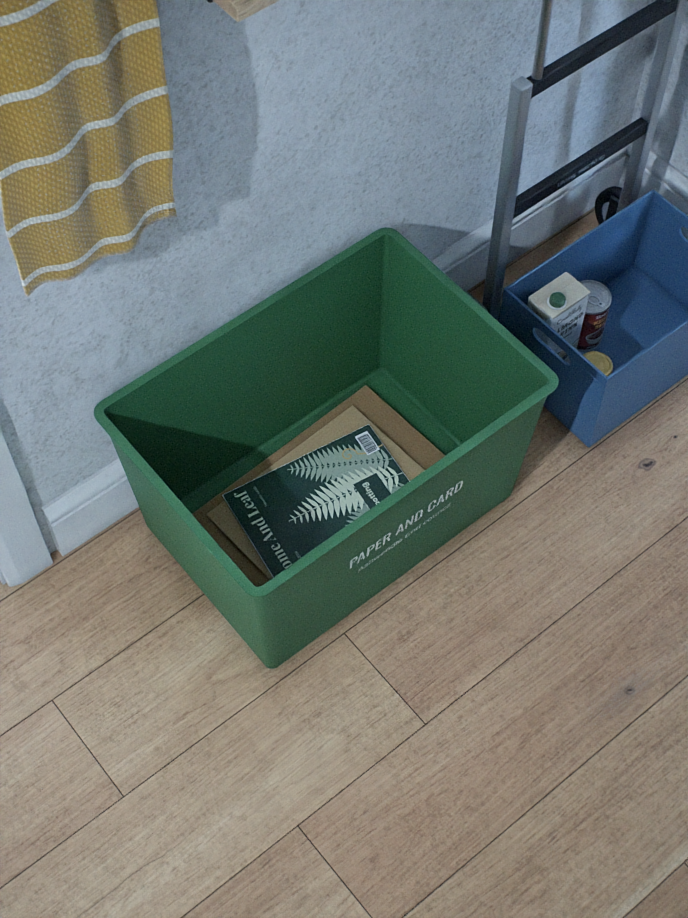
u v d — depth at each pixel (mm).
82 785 2034
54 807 2016
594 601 2196
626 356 2448
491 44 2083
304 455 2313
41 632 2170
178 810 2013
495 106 2210
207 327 2099
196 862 1972
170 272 1944
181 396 2108
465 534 2264
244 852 1979
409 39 1941
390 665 2137
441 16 1953
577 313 2305
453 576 2222
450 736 2074
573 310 2285
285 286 2127
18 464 2019
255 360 2176
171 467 2215
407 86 2015
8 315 1780
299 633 2082
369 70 1929
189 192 1852
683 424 2382
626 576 2221
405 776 2040
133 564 2235
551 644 2156
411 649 2152
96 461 2150
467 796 2023
